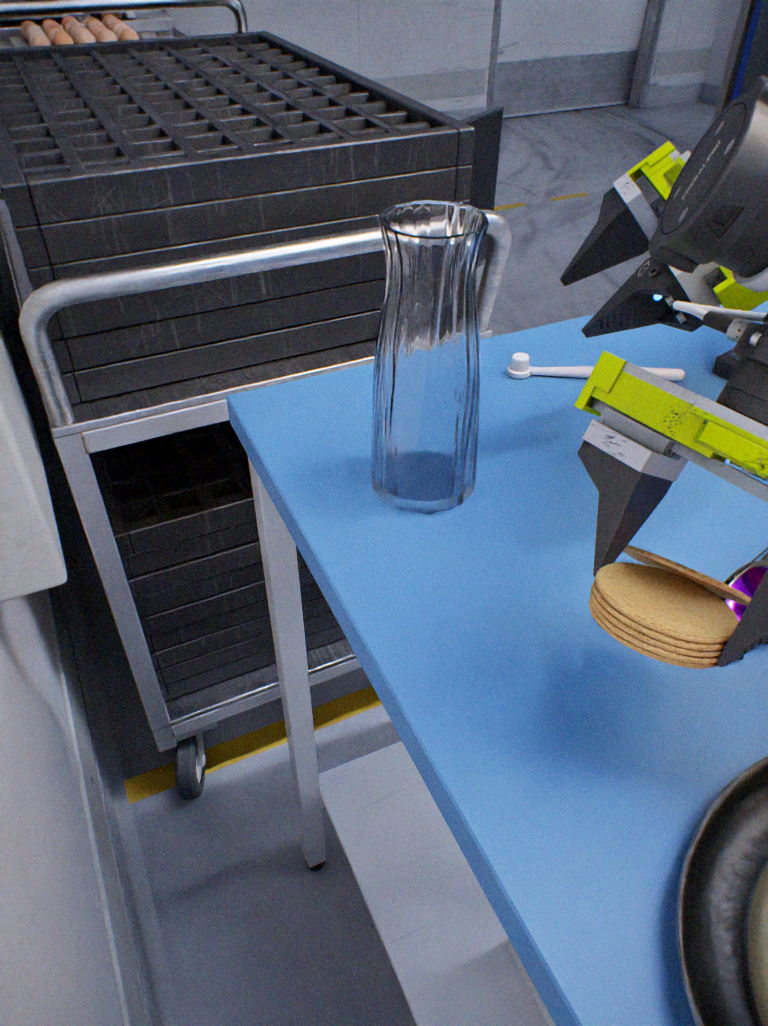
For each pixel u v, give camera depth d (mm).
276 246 777
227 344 901
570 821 382
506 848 372
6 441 618
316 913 1189
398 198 884
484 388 702
